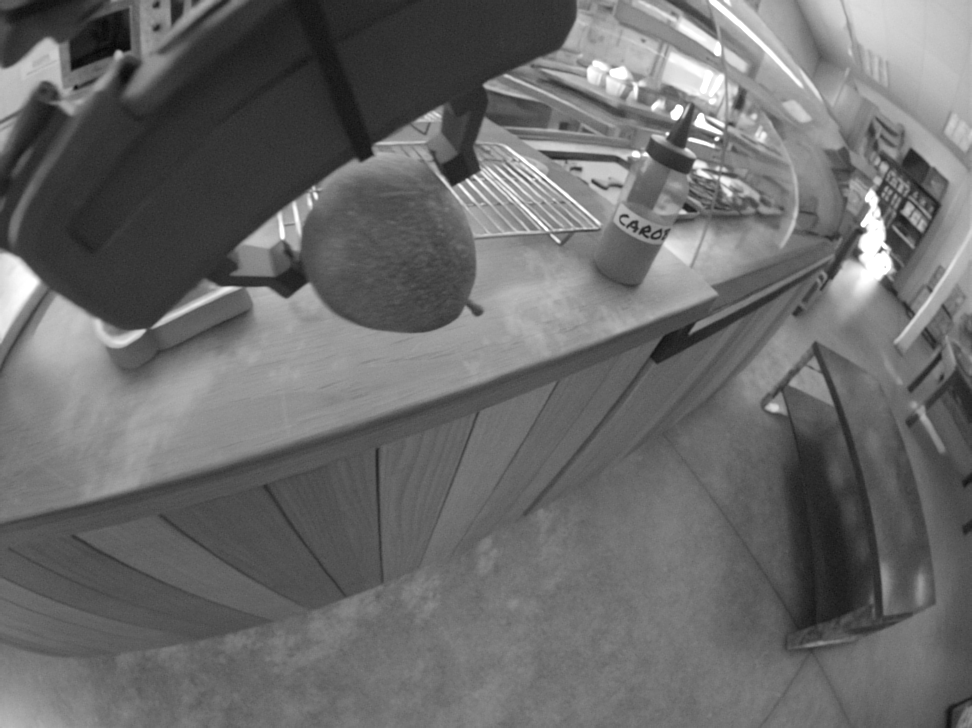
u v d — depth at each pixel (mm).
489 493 587
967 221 2390
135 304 109
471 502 576
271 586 466
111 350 193
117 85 67
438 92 106
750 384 1679
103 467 158
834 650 732
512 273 341
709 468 1301
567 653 822
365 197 132
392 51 88
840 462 1203
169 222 95
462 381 252
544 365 279
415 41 88
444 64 98
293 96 86
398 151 495
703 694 714
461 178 155
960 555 887
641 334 340
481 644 823
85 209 74
